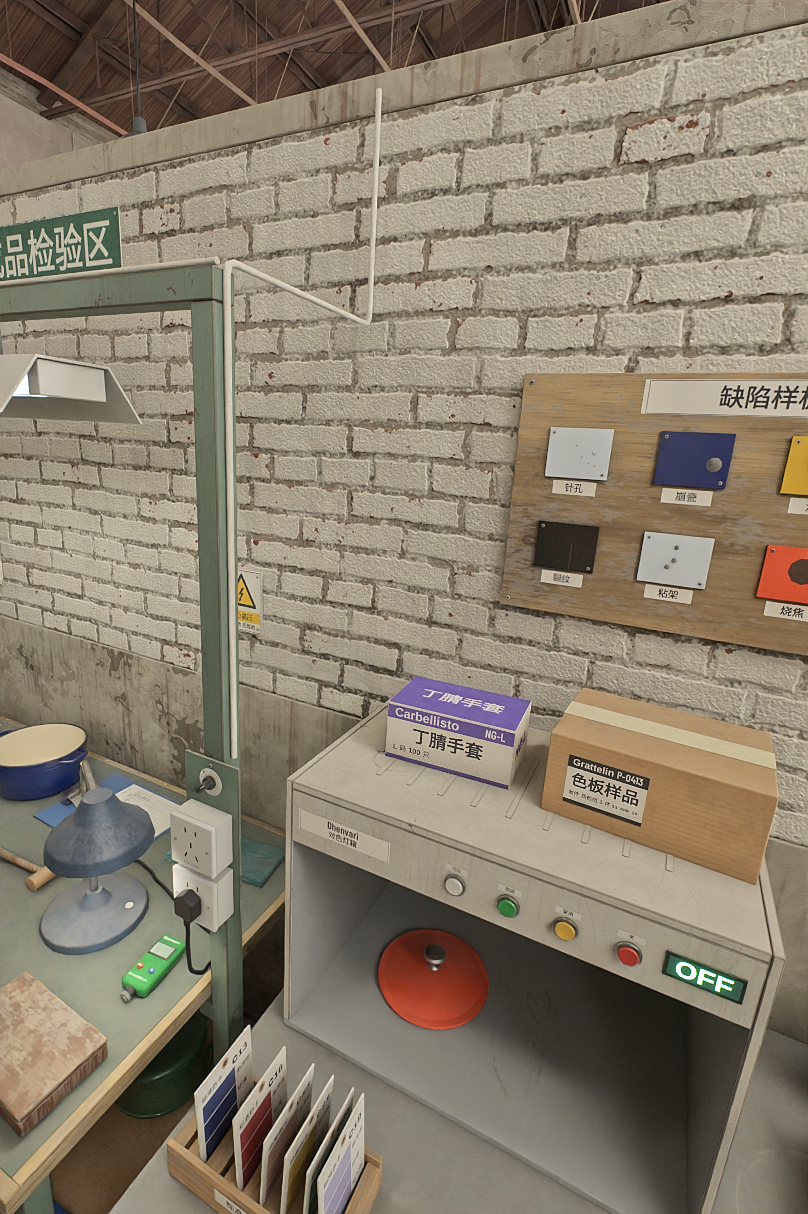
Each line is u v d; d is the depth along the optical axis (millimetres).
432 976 1000
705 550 879
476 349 989
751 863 667
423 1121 818
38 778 1452
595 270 885
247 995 1648
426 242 990
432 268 994
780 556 837
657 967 633
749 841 664
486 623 1086
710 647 922
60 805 1455
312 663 1293
